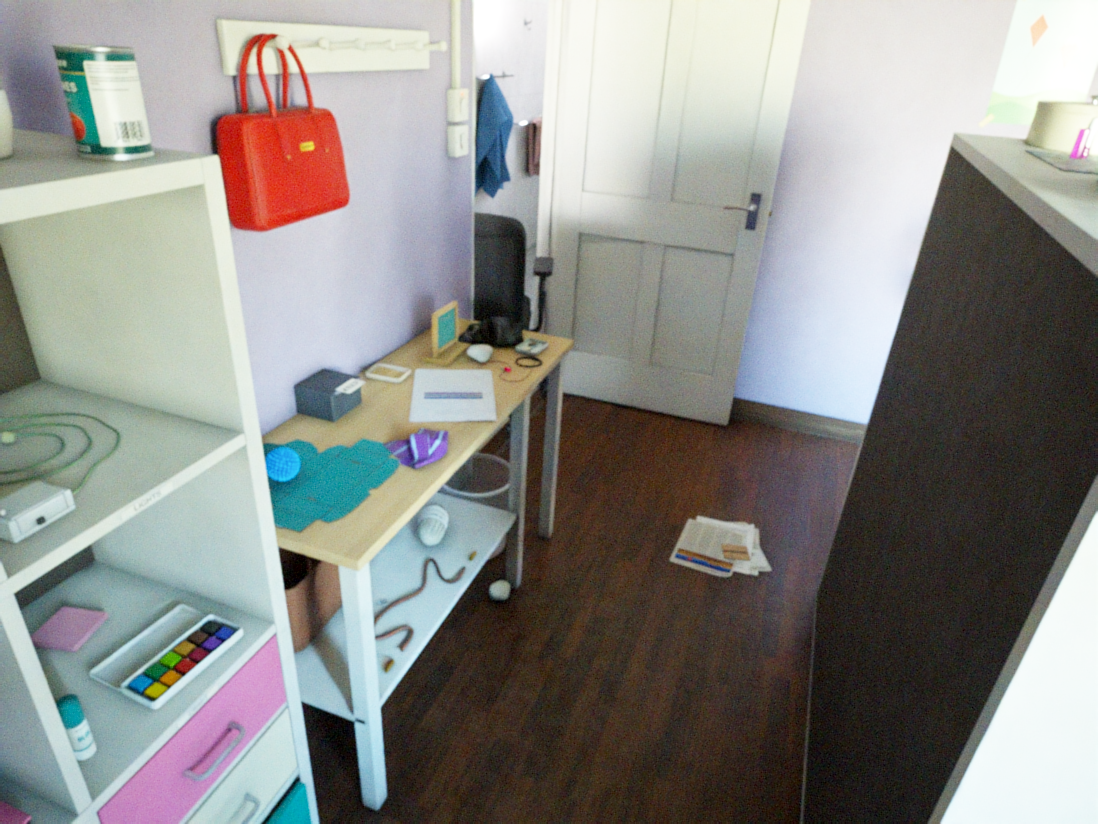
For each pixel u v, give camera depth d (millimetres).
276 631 1176
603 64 2947
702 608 2320
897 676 1109
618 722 1914
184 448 957
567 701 1965
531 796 1714
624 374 3496
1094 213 848
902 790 952
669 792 1744
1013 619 713
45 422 996
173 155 839
